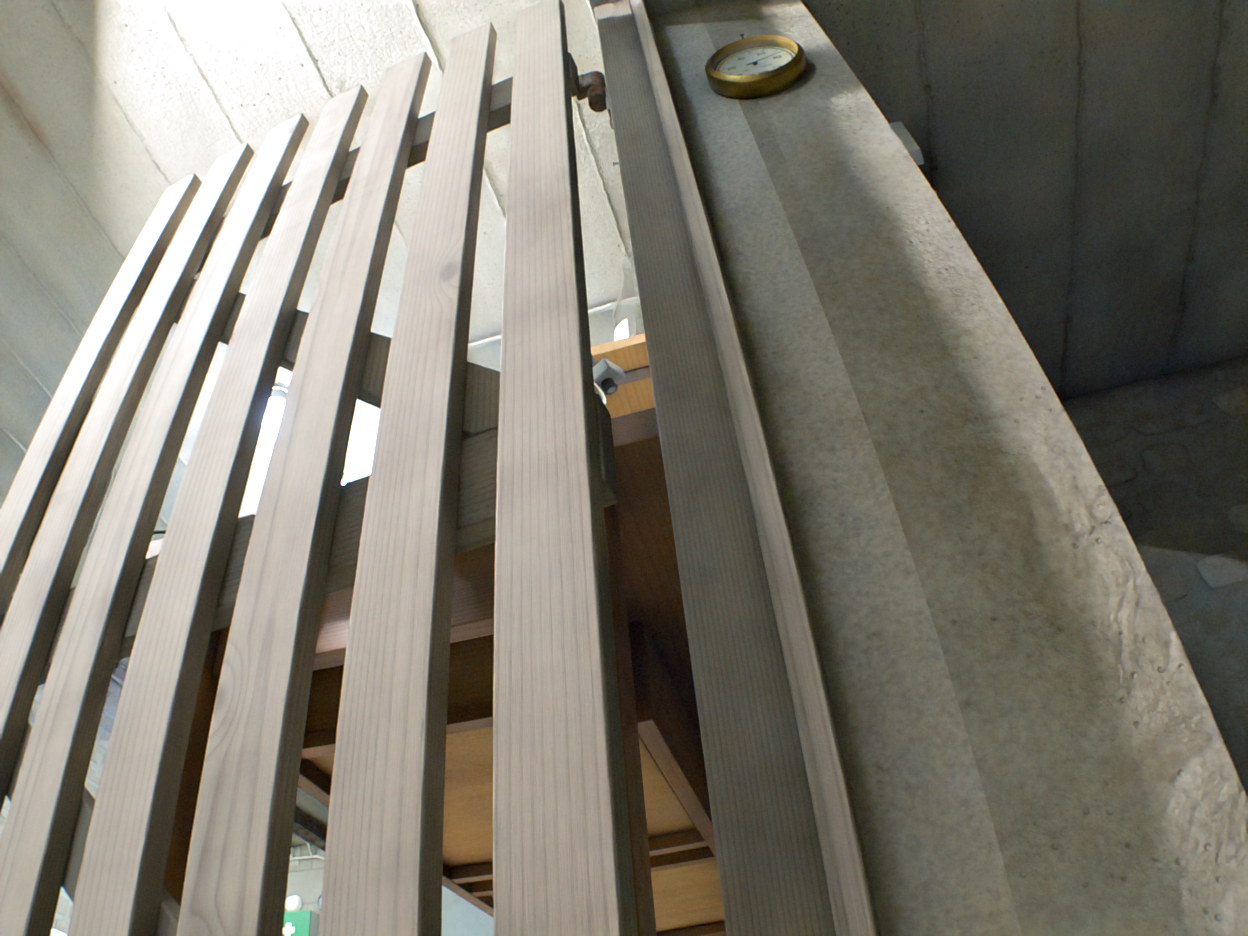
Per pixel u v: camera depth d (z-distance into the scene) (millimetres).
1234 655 1214
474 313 2219
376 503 529
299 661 481
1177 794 354
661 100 793
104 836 447
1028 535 464
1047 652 419
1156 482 1454
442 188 760
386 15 1642
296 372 662
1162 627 406
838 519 507
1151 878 335
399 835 382
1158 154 1225
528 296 601
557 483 480
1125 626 413
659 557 883
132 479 671
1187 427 1500
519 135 769
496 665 421
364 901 367
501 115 884
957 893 360
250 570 538
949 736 408
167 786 465
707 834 1140
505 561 460
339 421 604
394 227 2013
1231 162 1228
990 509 481
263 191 951
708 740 406
